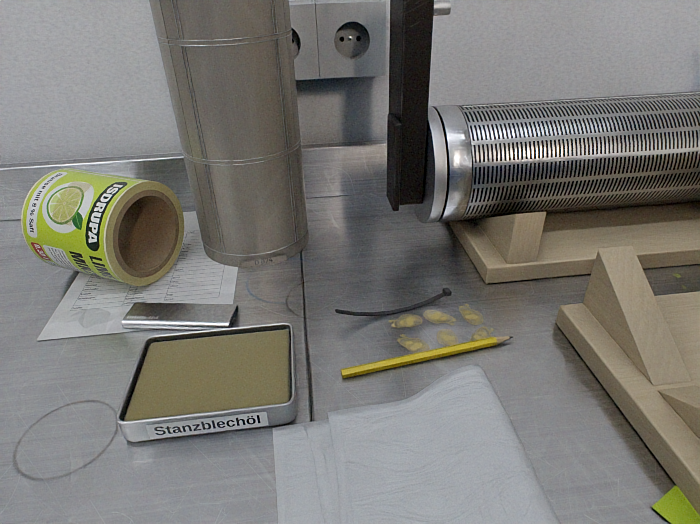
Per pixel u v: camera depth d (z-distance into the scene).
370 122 0.636
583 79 0.641
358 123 0.635
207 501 0.298
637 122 0.477
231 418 0.331
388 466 0.308
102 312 0.459
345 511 0.284
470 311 0.446
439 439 0.313
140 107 0.591
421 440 0.320
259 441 0.334
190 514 0.291
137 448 0.332
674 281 0.480
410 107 0.450
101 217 0.432
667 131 0.478
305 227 0.548
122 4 0.532
